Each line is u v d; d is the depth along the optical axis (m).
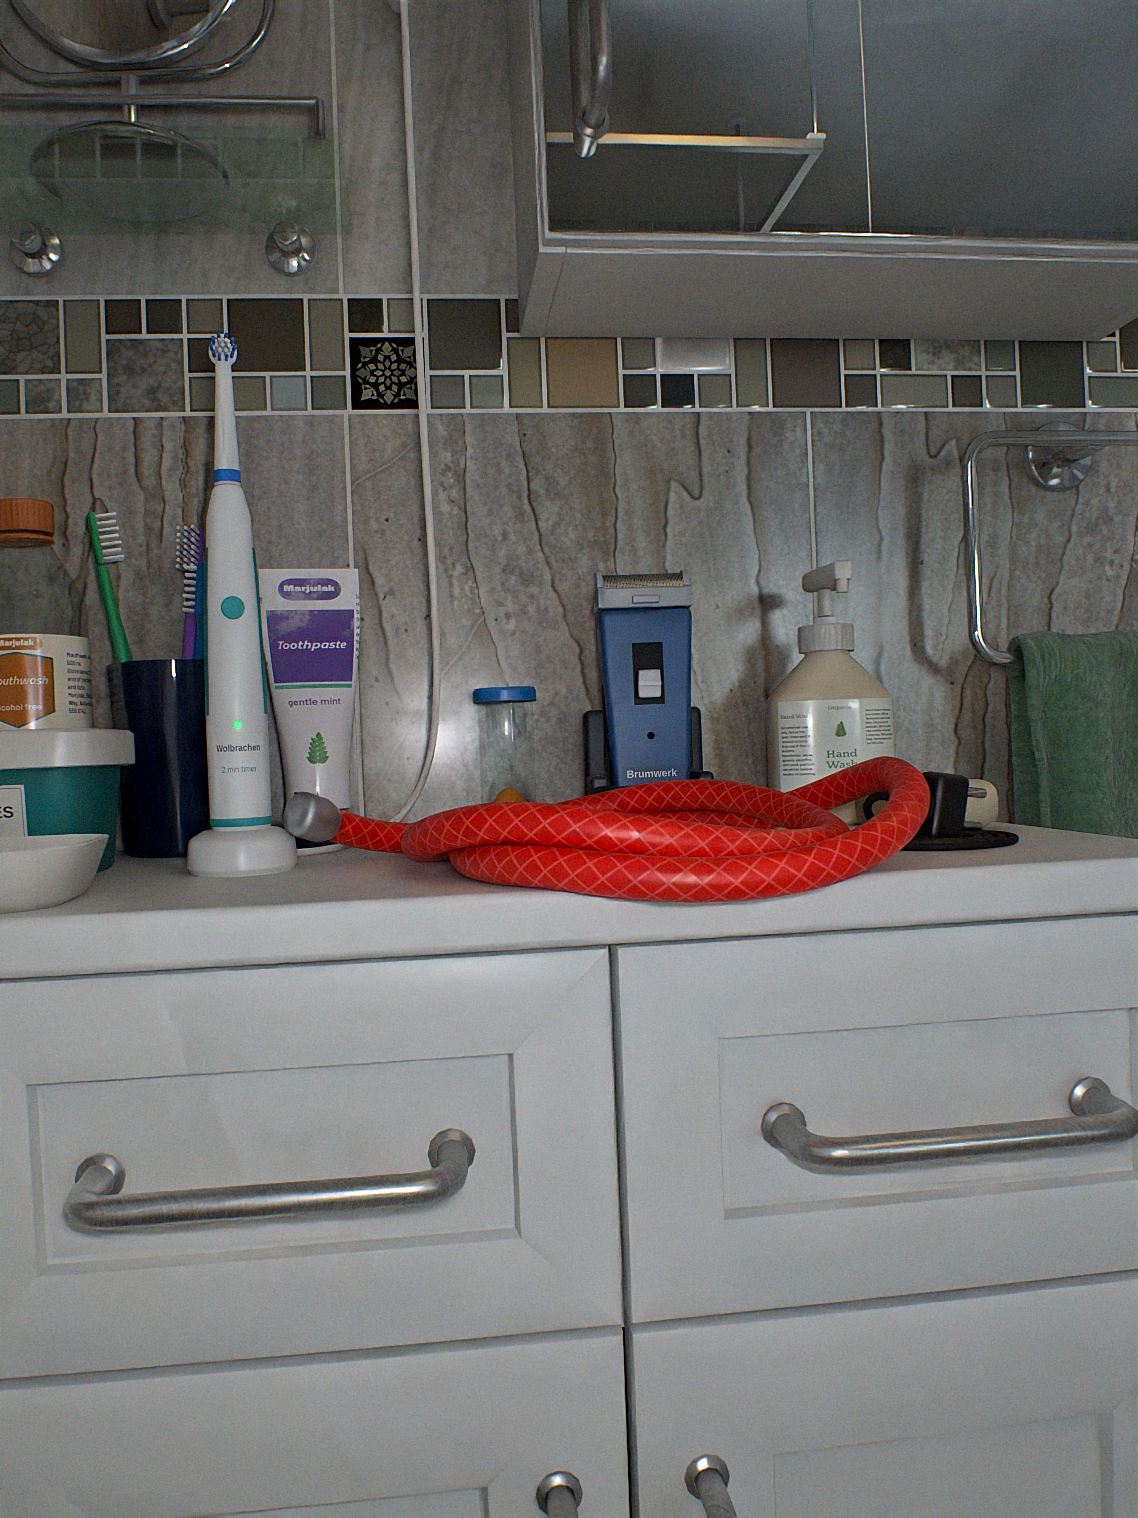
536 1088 0.446
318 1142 0.444
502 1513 0.446
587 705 0.765
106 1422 0.428
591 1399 0.450
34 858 0.428
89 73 0.665
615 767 0.684
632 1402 0.456
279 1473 0.436
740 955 0.455
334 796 0.686
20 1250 0.424
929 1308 0.465
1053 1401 0.472
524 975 0.446
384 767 0.750
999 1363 0.469
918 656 0.791
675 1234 0.453
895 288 0.696
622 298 0.697
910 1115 0.471
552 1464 0.448
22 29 0.720
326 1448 0.438
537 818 0.443
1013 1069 0.476
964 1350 0.467
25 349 0.722
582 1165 0.449
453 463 0.754
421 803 0.753
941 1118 0.473
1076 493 0.804
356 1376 0.439
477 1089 0.451
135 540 0.731
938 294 0.708
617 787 0.669
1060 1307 0.472
